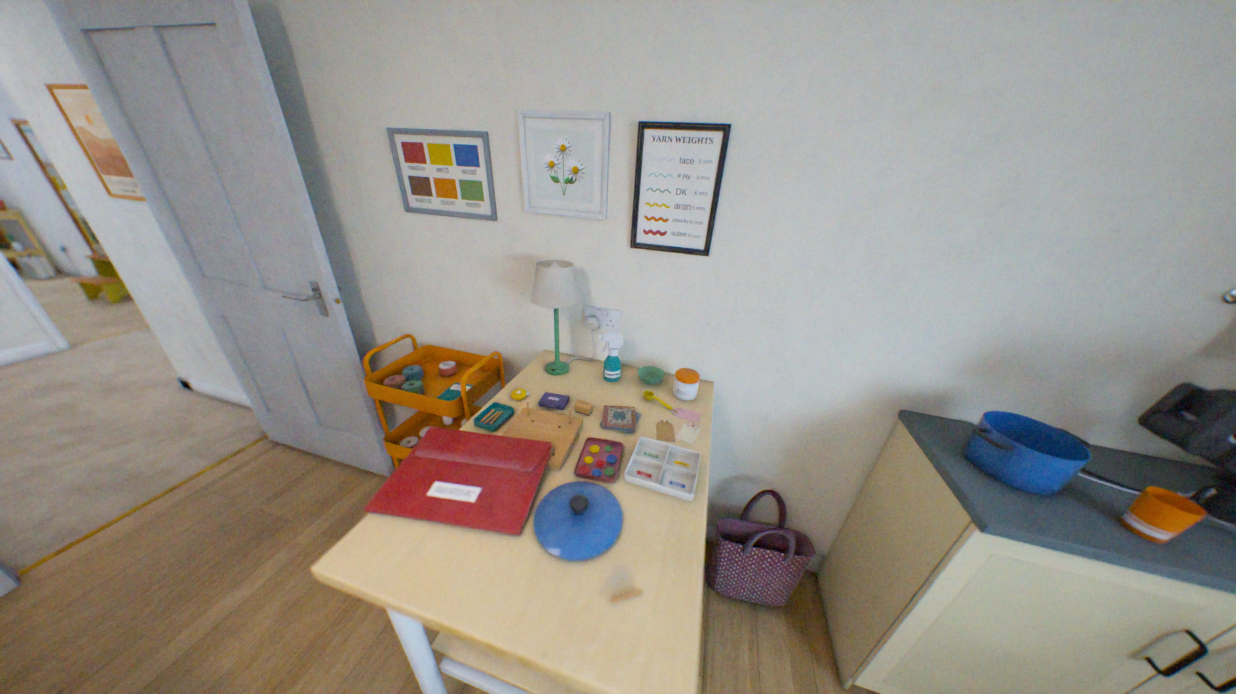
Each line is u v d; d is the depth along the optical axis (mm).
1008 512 787
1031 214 868
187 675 1126
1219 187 765
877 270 1010
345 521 1630
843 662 1209
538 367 1319
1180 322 876
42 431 2021
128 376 2542
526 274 1335
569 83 1027
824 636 1324
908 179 905
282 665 1161
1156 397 953
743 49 888
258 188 1289
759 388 1266
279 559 1462
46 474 1766
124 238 1944
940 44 791
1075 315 927
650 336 1299
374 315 1654
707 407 1150
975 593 860
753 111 935
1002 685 961
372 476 1869
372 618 1293
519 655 541
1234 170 750
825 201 975
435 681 946
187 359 2308
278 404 1885
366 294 1611
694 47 913
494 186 1223
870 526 1193
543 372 1288
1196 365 902
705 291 1173
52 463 1827
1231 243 795
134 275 2069
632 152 1057
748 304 1151
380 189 1356
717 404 1342
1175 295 857
